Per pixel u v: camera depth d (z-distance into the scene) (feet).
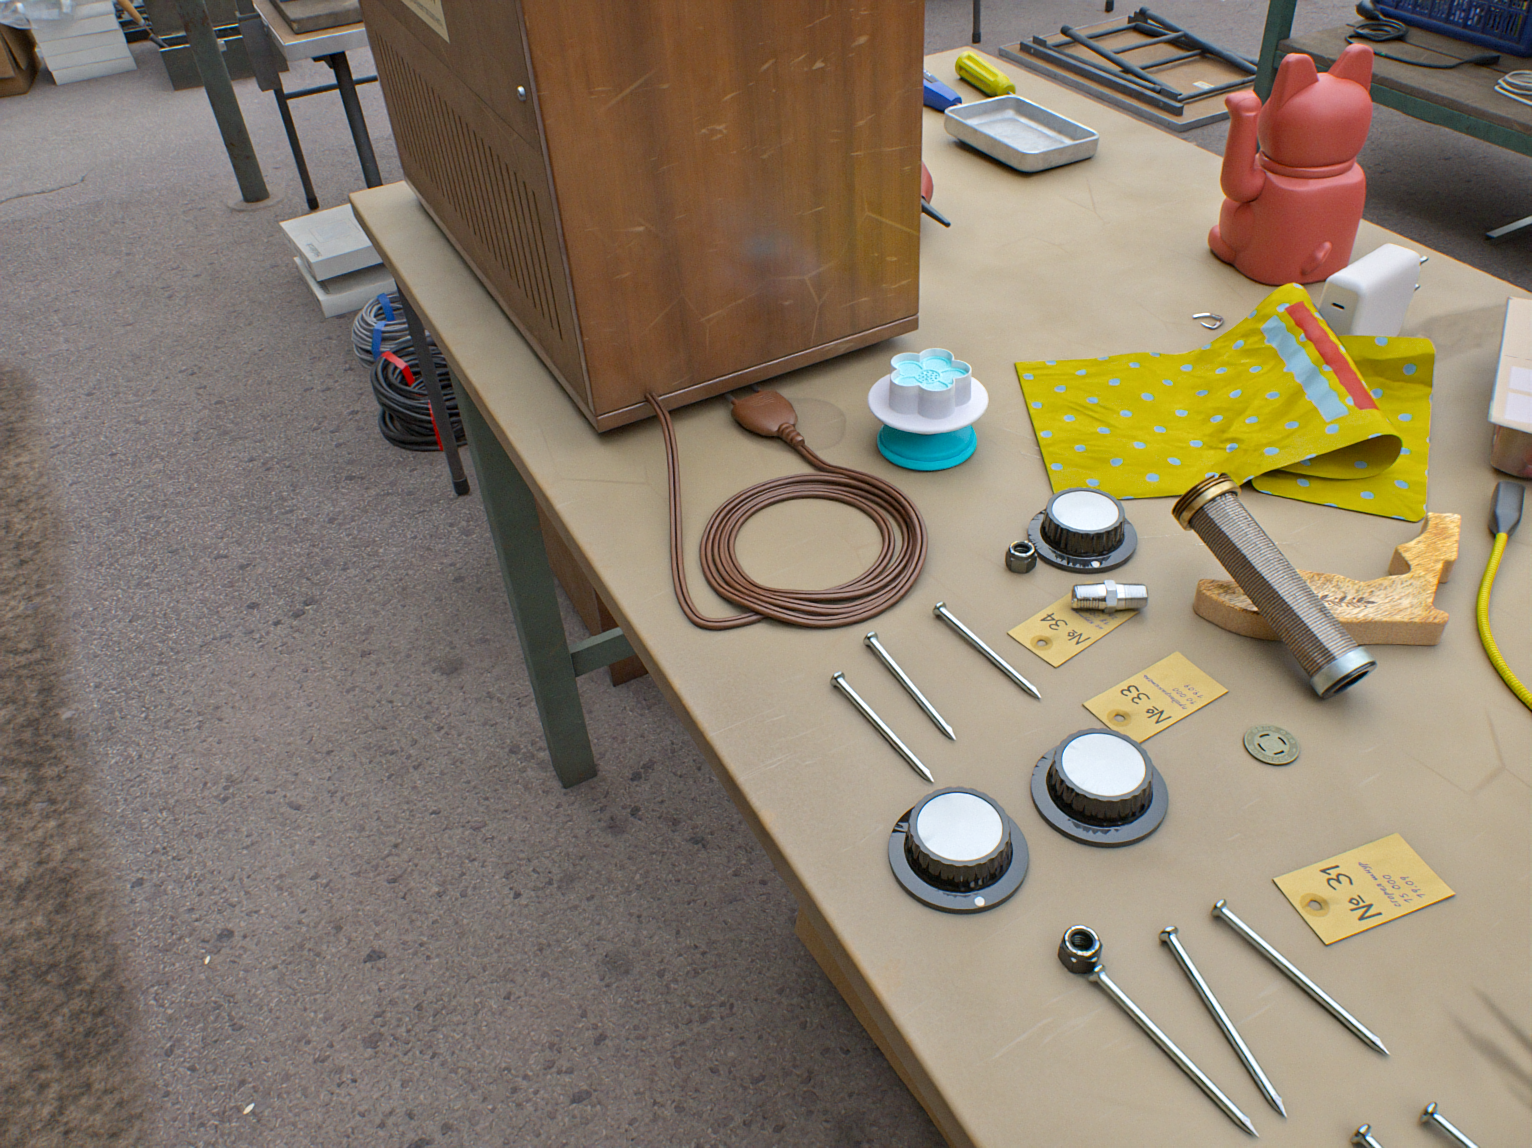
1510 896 1.564
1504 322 2.405
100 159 10.882
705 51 2.109
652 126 2.139
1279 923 1.554
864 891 1.628
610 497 2.344
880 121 2.349
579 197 2.148
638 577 2.156
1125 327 2.724
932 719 1.850
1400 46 8.363
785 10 2.136
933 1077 1.428
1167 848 1.652
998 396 2.538
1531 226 8.243
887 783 1.767
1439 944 1.518
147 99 12.088
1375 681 1.863
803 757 1.814
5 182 10.584
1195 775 1.745
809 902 1.645
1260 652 1.925
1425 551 2.008
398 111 3.209
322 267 8.088
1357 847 1.635
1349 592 1.959
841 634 2.013
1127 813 1.654
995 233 3.124
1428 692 1.840
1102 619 2.001
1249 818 1.682
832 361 2.684
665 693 2.008
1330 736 1.785
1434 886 1.578
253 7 5.170
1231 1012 1.465
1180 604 2.021
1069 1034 1.456
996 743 1.813
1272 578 1.856
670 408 2.490
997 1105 1.396
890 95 2.328
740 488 2.342
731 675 1.955
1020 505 2.251
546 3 1.943
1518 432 2.174
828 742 1.834
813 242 2.430
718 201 2.281
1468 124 7.549
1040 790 1.723
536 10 1.942
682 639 2.026
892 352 2.699
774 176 2.307
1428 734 1.777
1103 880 1.619
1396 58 8.141
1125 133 3.582
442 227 3.208
